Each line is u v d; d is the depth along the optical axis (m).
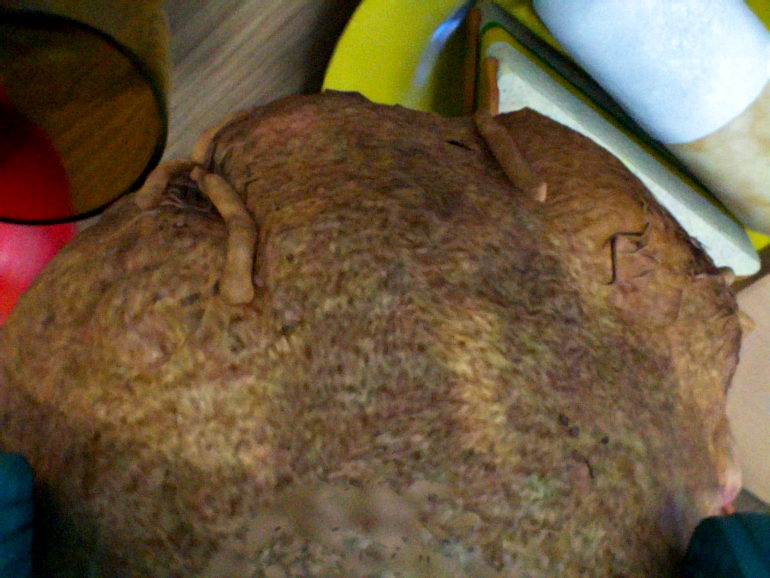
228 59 0.461
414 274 0.170
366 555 0.157
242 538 0.160
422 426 0.163
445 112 0.484
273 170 0.188
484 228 0.178
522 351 0.170
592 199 0.189
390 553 0.156
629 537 0.171
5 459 0.165
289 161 0.189
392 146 0.192
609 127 0.445
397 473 0.160
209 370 0.166
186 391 0.166
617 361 0.179
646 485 0.175
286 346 0.165
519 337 0.171
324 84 0.450
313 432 0.161
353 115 0.197
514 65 0.411
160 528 0.164
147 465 0.166
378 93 0.456
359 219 0.173
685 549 0.183
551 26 0.410
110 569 0.169
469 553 0.158
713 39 0.410
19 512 0.168
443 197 0.180
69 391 0.177
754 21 0.425
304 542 0.158
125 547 0.168
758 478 0.660
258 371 0.165
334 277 0.168
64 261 0.195
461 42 0.461
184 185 0.201
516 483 0.164
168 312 0.171
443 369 0.165
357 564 0.156
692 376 0.189
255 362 0.166
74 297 0.186
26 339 0.189
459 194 0.182
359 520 0.158
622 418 0.176
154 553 0.165
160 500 0.165
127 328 0.173
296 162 0.189
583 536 0.166
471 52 0.437
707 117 0.429
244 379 0.165
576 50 0.412
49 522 0.176
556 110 0.419
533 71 0.421
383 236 0.172
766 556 0.161
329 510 0.158
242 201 0.185
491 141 0.198
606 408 0.174
